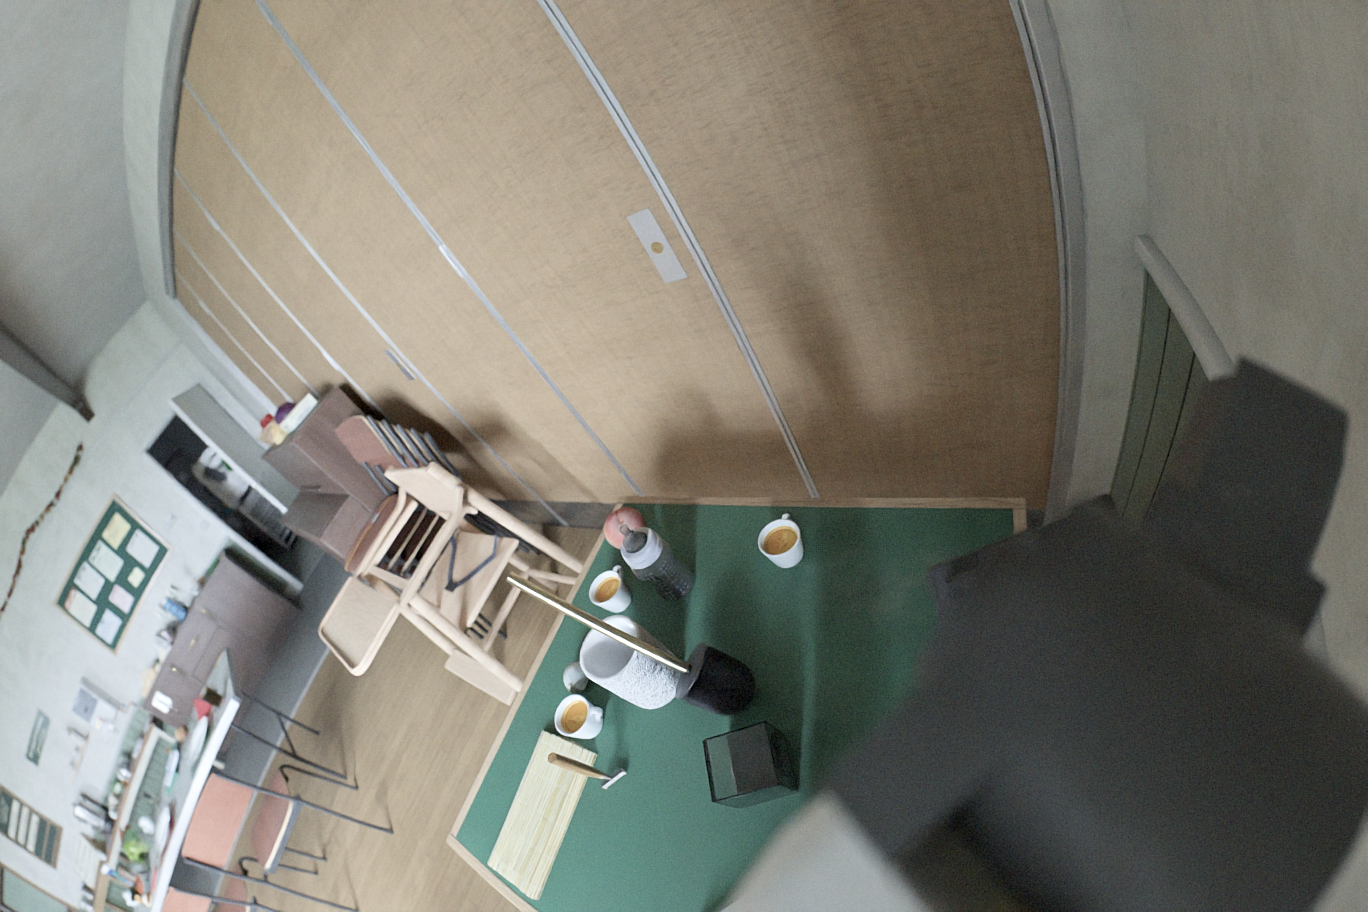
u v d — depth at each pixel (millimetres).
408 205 971
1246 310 227
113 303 1876
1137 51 248
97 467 2143
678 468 1466
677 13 502
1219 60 123
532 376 1369
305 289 1449
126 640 2251
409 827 1464
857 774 54
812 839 54
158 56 554
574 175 795
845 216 685
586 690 725
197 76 683
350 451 1795
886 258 713
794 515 761
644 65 586
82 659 1833
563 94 661
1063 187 466
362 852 1452
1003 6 331
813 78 526
